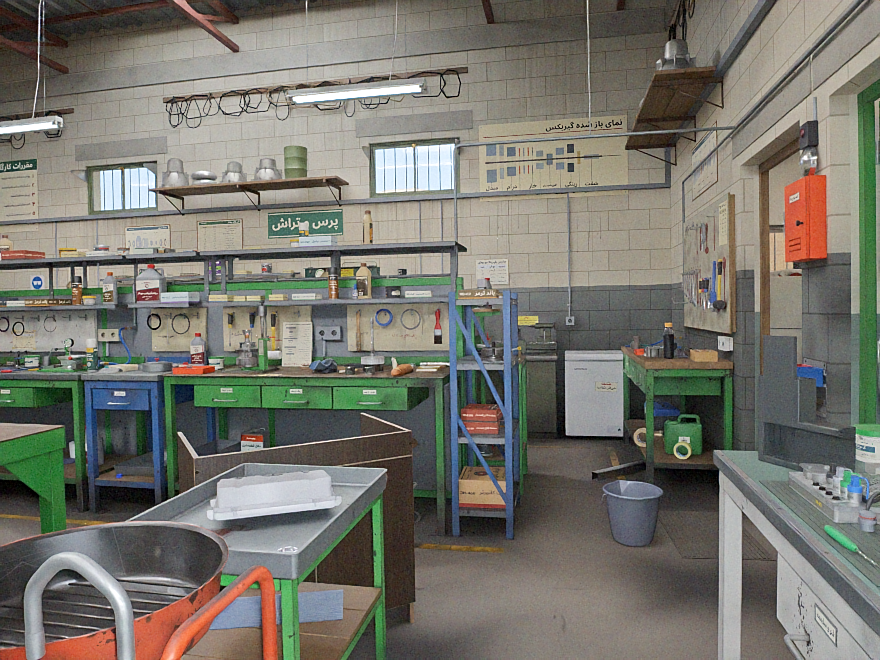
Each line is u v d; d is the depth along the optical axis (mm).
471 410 3335
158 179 7029
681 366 3861
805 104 2618
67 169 7271
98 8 6594
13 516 3688
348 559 2233
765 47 3108
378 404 3357
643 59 5947
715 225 4044
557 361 6196
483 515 3269
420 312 3905
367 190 6537
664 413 4875
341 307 4045
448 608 2501
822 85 2440
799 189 2503
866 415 2348
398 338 3938
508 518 3240
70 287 4661
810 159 2482
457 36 6280
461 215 6346
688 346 5186
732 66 3715
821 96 2453
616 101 6009
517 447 3789
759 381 1404
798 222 2467
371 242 3881
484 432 3315
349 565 2236
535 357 5659
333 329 4004
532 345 5854
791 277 3890
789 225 2624
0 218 7476
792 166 5711
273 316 4034
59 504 2142
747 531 3257
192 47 6898
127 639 631
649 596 2564
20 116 7366
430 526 3458
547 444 5463
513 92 6204
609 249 6064
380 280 3983
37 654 656
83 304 4390
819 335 2521
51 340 4462
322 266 6662
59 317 4442
